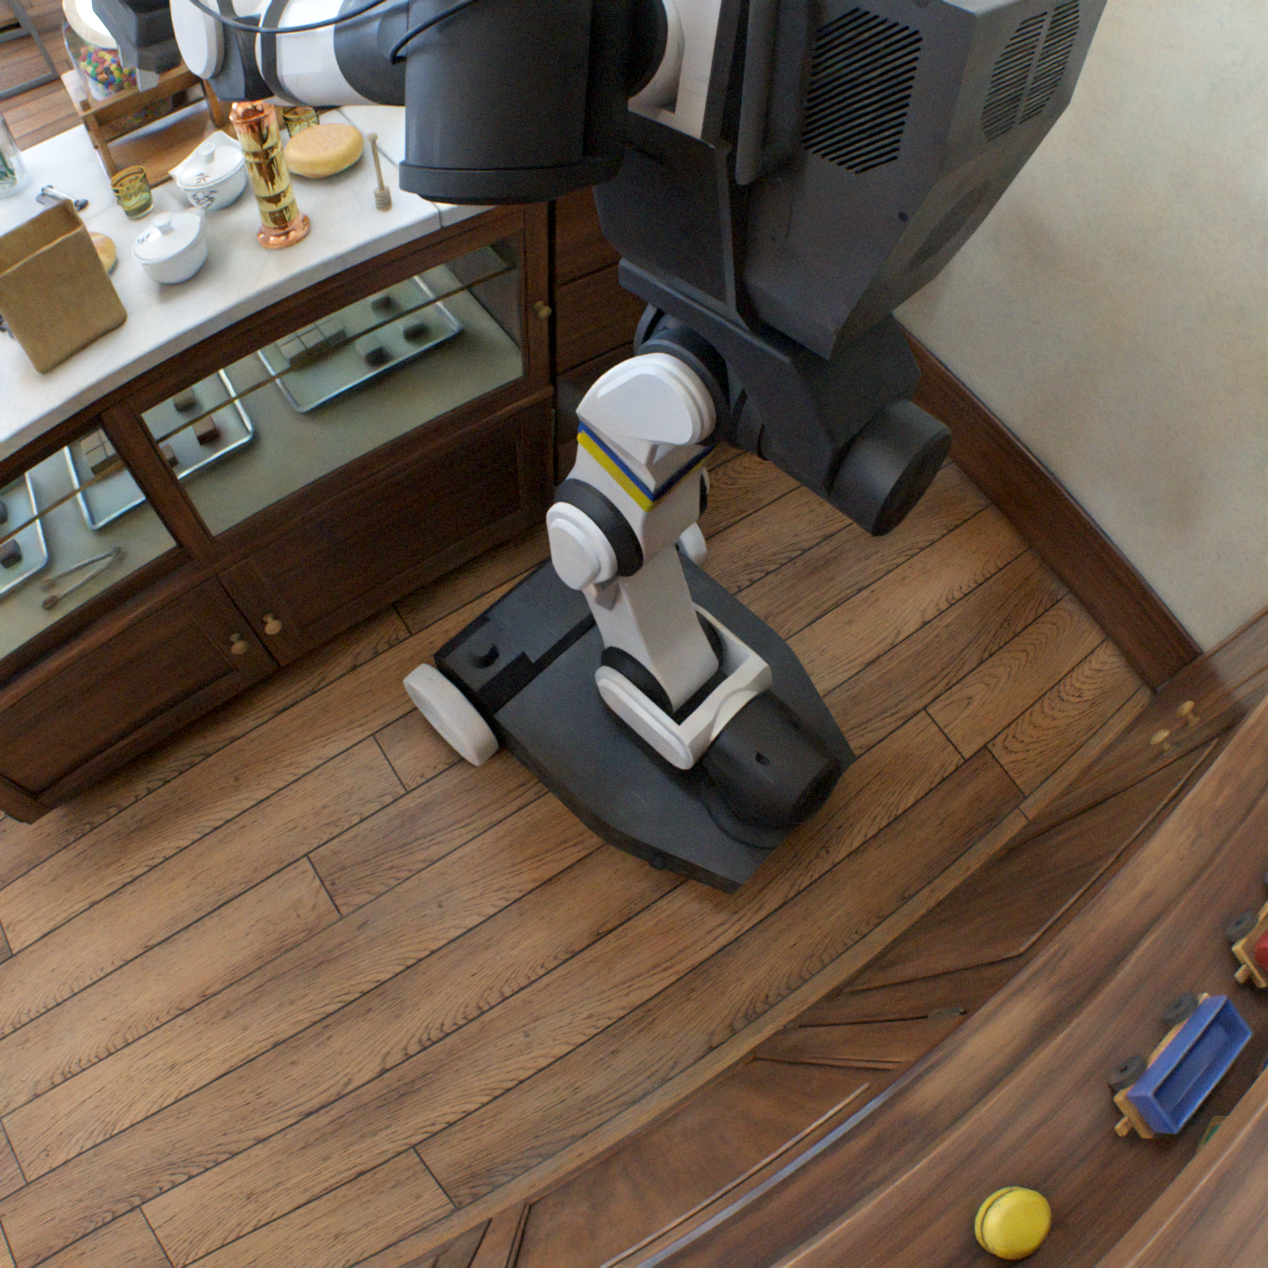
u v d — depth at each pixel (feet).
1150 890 2.107
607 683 4.357
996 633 5.783
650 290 2.218
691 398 2.323
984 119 1.241
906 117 1.214
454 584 5.701
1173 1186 1.006
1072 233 4.337
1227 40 2.935
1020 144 1.480
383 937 4.750
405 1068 4.449
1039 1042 1.933
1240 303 3.618
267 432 4.307
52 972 4.444
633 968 4.768
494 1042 4.548
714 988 4.742
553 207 3.452
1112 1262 0.947
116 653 3.951
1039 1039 1.936
